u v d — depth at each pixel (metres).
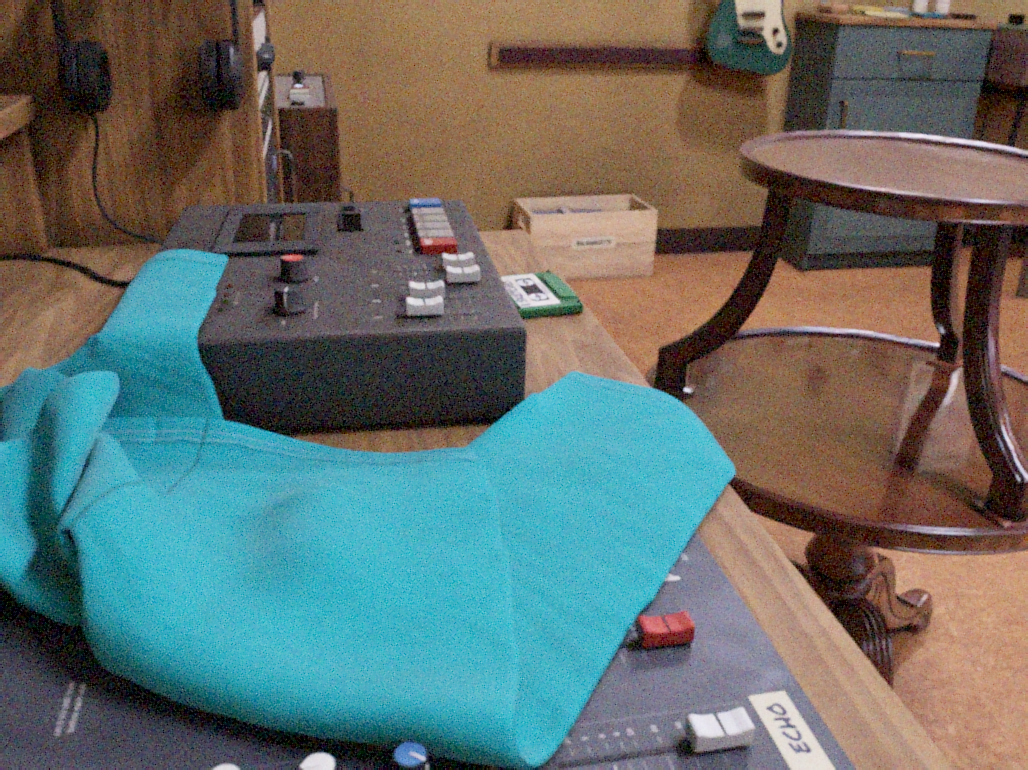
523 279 0.921
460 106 3.296
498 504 0.538
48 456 0.484
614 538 0.510
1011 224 0.936
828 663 0.436
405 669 0.402
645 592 0.467
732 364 1.395
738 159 3.578
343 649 0.411
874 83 3.231
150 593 0.407
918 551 0.985
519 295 0.878
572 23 3.255
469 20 3.185
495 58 3.237
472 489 0.544
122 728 0.382
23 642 0.428
